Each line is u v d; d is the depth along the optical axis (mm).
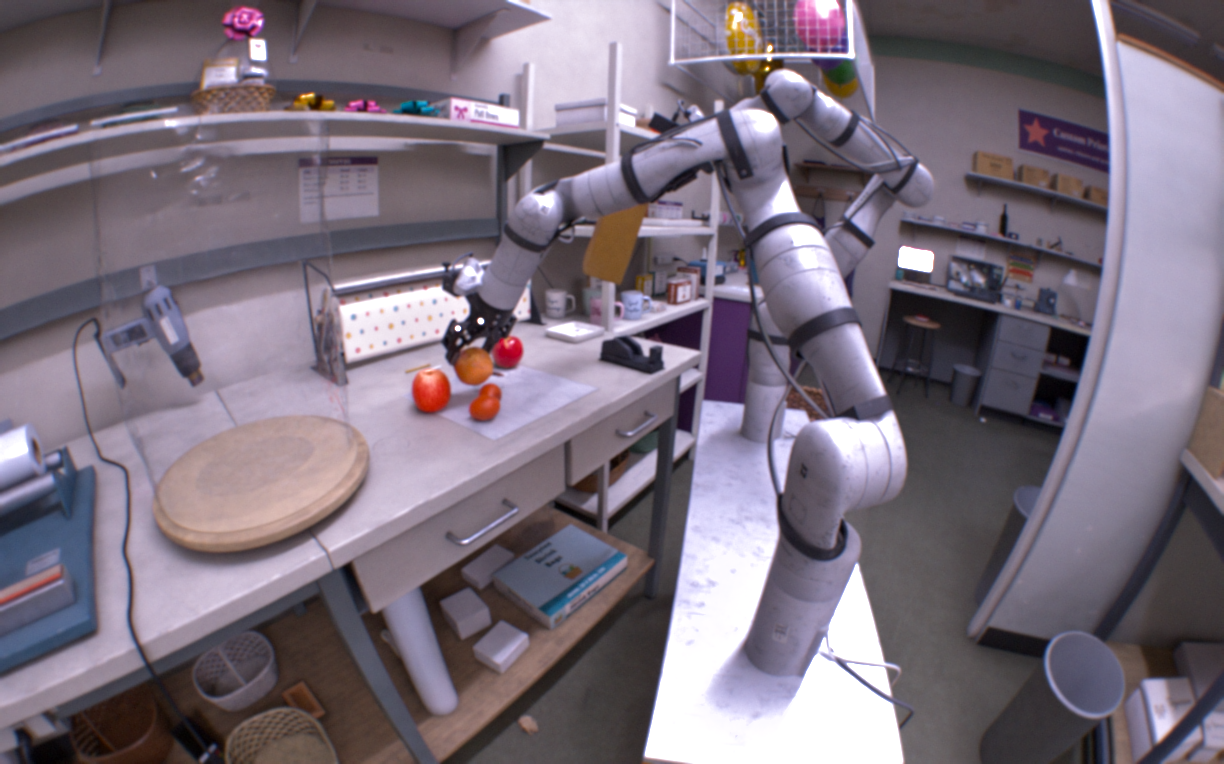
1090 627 820
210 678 711
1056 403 2729
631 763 909
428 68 1139
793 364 3230
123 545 343
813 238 462
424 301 1085
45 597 174
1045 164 2522
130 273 603
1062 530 897
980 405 2941
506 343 1017
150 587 311
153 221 650
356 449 597
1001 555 1210
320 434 627
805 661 449
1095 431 804
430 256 1351
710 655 503
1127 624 712
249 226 864
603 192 602
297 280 1012
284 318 1003
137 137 460
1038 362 2558
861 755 337
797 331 454
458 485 611
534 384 964
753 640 485
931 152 3150
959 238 3223
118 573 305
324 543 459
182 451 587
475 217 1458
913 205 744
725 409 1225
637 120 1572
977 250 3149
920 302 3577
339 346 1011
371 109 888
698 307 2045
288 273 986
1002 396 2798
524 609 1197
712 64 2579
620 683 1165
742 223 3124
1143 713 377
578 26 1577
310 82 837
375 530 504
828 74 2196
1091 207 2298
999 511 1818
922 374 3715
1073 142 2267
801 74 3591
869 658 467
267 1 675
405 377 980
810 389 2590
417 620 738
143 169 590
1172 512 583
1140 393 691
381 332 998
